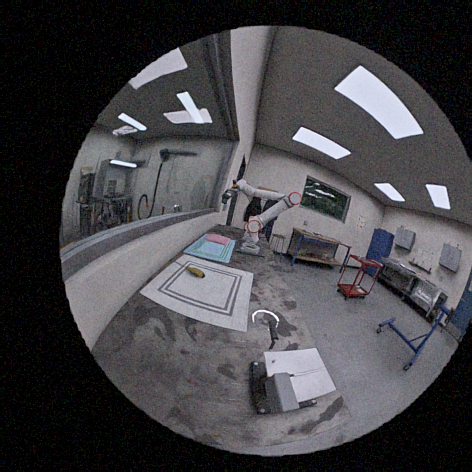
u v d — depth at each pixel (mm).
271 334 241
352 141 1777
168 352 172
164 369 122
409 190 2106
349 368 817
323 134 1960
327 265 4346
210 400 105
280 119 1844
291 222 3901
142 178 2667
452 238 1191
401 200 2899
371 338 1252
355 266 4792
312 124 1753
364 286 3189
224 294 483
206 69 227
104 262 141
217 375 176
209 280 534
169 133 2336
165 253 511
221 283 545
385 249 3792
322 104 1144
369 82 362
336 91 780
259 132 2510
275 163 3387
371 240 4572
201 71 507
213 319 345
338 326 1545
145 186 2781
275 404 71
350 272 4188
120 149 1462
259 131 2460
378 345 1086
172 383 101
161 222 506
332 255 4437
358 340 1246
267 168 3395
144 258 341
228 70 282
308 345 329
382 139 1242
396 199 3082
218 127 2359
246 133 1598
